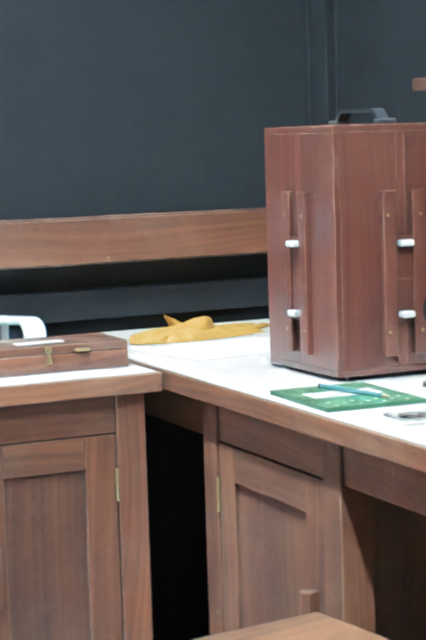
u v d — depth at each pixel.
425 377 2.718
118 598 2.917
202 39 3.593
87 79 3.491
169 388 2.885
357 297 2.684
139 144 3.553
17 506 2.831
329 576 2.435
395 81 3.414
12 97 3.426
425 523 2.499
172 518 3.662
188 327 3.409
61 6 3.453
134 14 3.522
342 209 2.659
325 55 3.628
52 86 3.460
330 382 2.695
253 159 3.669
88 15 3.479
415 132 2.703
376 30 3.469
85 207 3.514
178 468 3.658
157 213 3.507
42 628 2.869
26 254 3.378
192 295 3.608
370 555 2.416
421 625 2.512
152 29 3.542
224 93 3.626
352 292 2.680
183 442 3.657
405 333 2.729
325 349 2.715
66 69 3.469
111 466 2.890
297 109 3.704
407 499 2.223
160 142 3.572
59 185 3.485
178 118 3.585
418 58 3.325
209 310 3.653
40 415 2.830
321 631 2.171
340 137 2.646
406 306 2.717
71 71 3.474
